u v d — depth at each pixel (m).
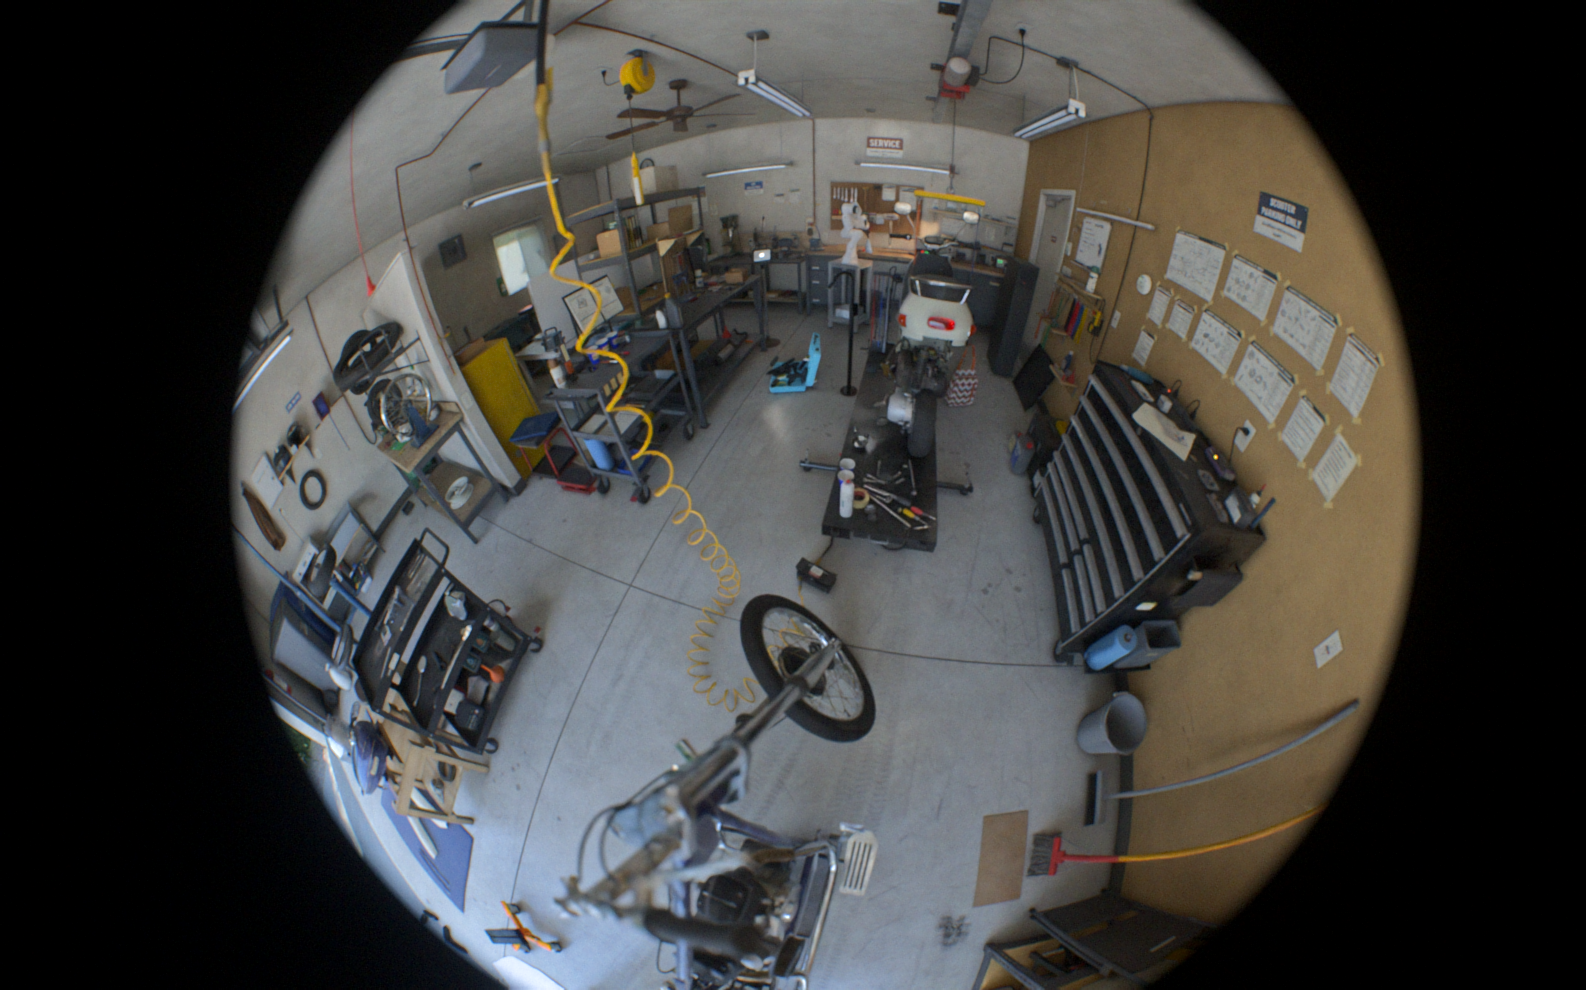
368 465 1.514
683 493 2.232
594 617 1.575
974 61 1.017
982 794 1.005
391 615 0.627
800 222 4.088
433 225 1.525
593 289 0.584
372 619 0.549
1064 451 1.641
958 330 1.656
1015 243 3.611
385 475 1.768
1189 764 0.542
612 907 0.137
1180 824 0.387
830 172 3.513
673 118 1.535
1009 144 2.687
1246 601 0.592
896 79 1.566
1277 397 0.507
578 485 2.147
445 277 2.023
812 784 1.094
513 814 0.700
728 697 1.356
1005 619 1.597
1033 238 2.970
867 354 3.307
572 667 1.358
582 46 0.489
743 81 1.019
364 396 1.348
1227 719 0.473
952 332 1.654
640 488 2.075
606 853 0.730
